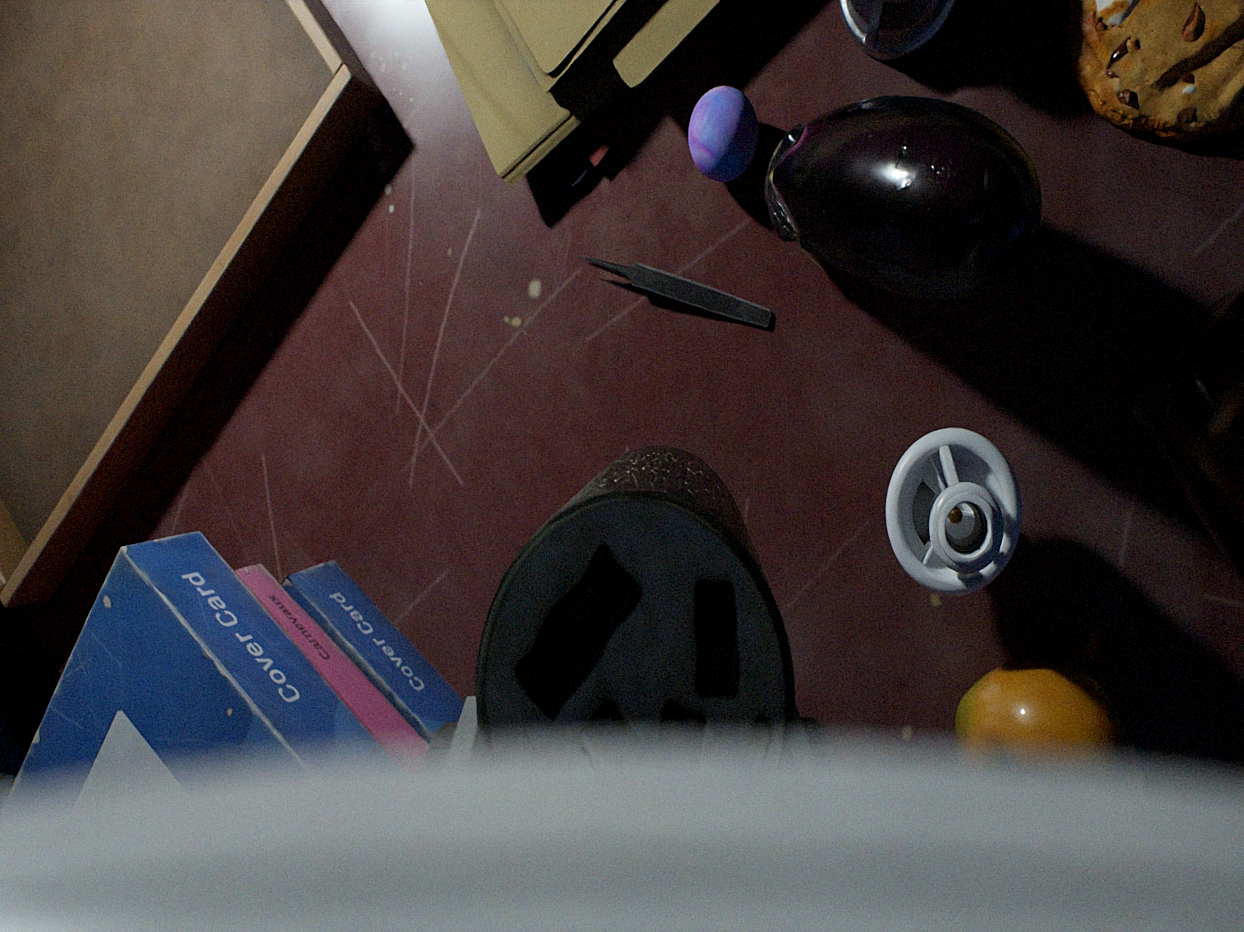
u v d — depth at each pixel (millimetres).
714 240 475
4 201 599
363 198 532
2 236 601
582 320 497
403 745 447
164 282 566
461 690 527
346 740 389
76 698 390
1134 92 404
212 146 552
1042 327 433
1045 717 378
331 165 528
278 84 538
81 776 391
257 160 544
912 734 457
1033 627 440
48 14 583
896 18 417
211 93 551
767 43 463
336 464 544
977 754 401
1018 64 431
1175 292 417
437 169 518
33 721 1611
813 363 464
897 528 391
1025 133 432
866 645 462
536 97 476
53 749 394
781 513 471
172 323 566
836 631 466
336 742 384
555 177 498
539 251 502
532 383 507
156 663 377
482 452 517
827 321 461
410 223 524
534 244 503
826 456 464
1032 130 431
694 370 481
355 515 542
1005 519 381
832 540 465
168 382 548
